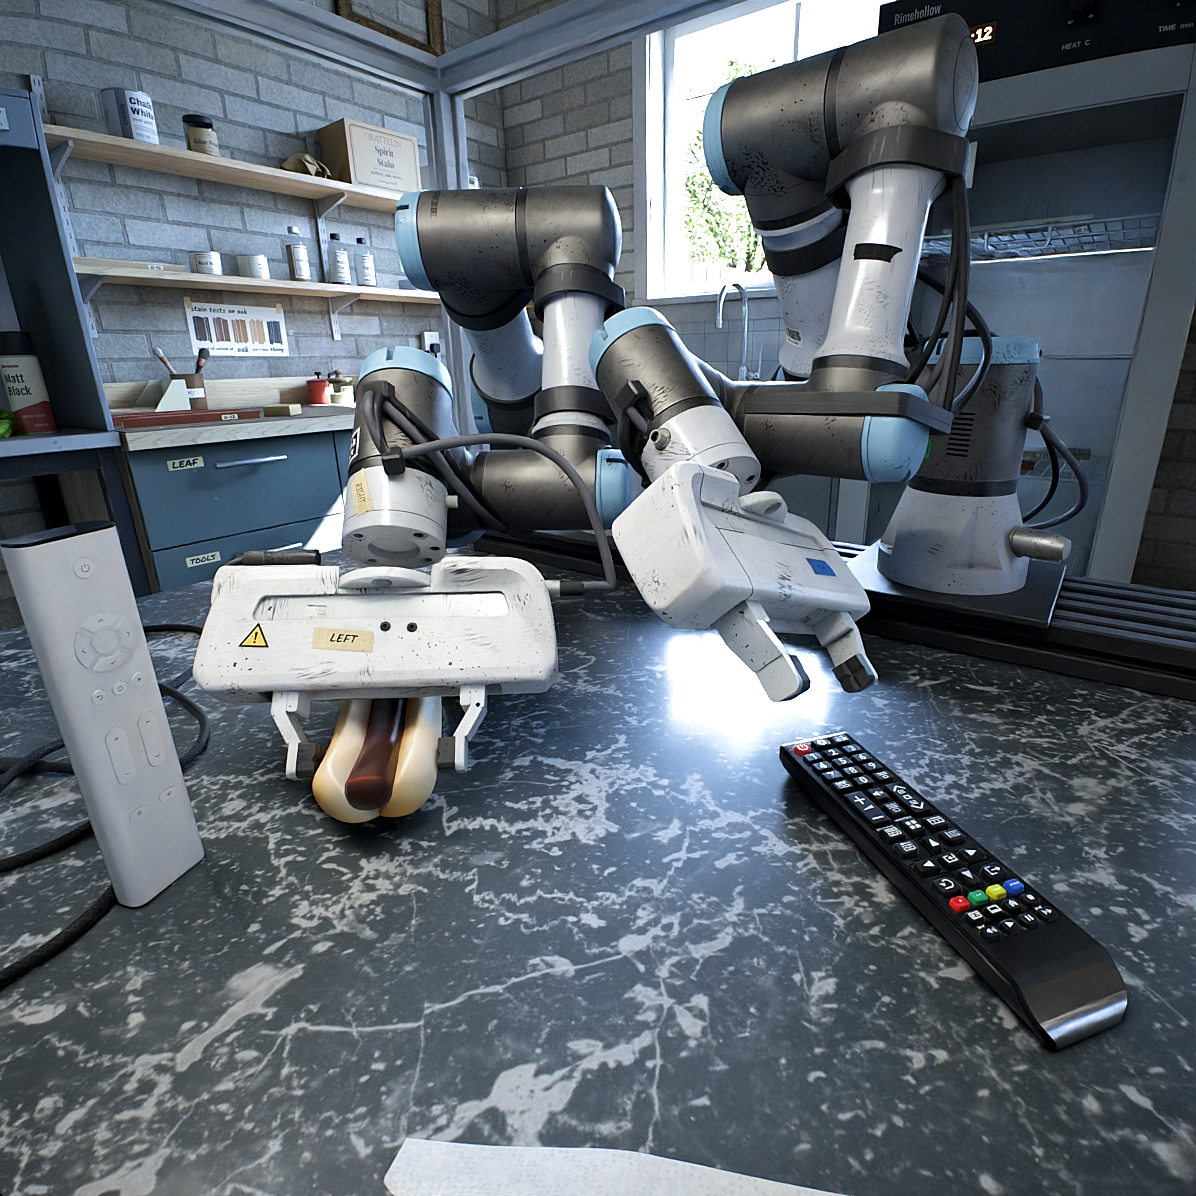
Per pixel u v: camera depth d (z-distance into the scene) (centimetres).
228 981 27.1
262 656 36.6
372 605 38.8
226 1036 24.8
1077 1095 22.3
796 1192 19.8
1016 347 51.8
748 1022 25.2
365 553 42.1
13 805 38.3
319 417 171.6
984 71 133.9
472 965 27.8
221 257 202.2
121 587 28.7
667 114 243.8
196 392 193.2
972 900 27.9
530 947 28.6
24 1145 20.9
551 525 51.5
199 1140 21.4
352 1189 20.1
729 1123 21.8
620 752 43.0
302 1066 23.7
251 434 158.7
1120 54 121.8
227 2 66.7
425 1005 26.0
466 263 53.1
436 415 43.7
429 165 92.6
